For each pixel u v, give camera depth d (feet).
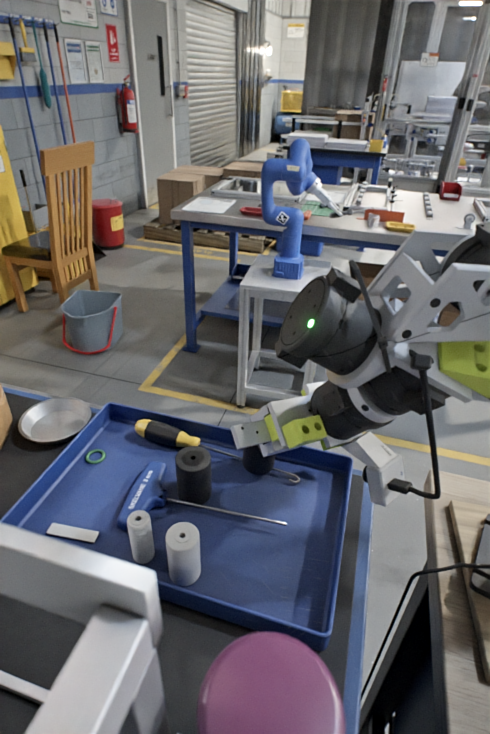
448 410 7.487
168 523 1.602
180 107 19.346
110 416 2.066
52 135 12.342
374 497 1.301
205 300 10.819
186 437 1.881
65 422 2.048
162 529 1.580
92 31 13.116
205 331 9.538
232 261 10.535
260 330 7.824
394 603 4.730
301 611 1.352
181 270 12.391
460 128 15.101
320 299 0.995
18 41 10.697
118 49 14.440
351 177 21.852
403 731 2.991
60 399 2.110
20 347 8.816
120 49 14.553
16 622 1.315
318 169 13.386
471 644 1.636
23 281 10.401
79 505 1.658
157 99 17.093
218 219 7.146
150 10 15.537
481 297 0.930
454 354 1.060
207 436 1.957
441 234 1.067
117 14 14.064
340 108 26.065
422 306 0.917
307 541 1.554
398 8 14.885
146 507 1.595
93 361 8.462
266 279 6.333
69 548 0.533
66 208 8.759
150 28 15.742
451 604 1.758
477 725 1.432
